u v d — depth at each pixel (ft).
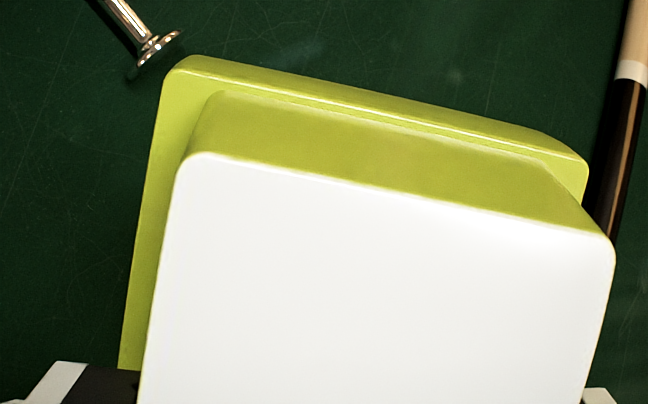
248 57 1.113
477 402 0.273
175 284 0.259
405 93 1.209
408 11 1.229
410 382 0.270
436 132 0.348
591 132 1.357
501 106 1.280
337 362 0.266
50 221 0.978
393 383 0.269
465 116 0.388
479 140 0.350
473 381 0.272
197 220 0.258
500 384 0.273
